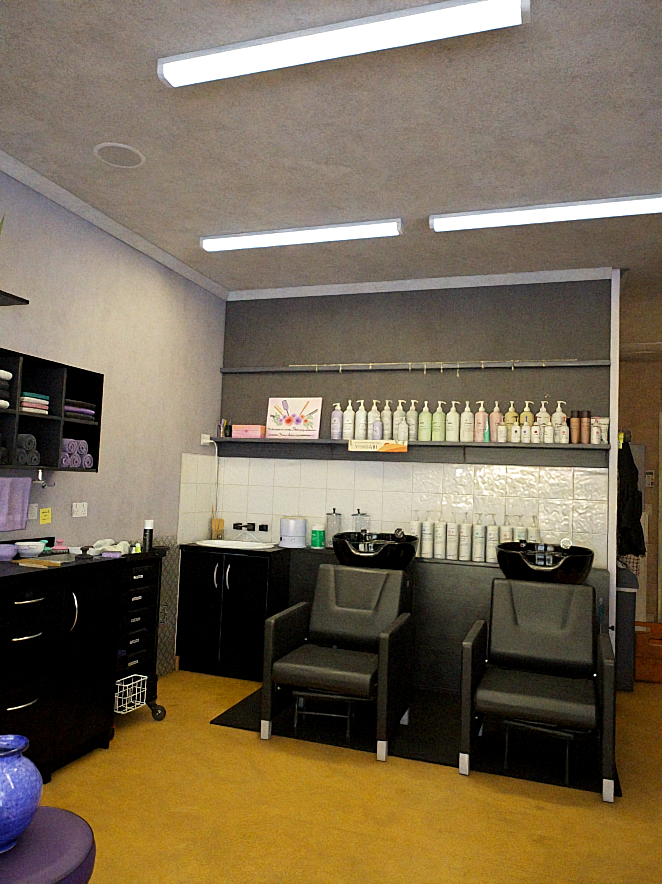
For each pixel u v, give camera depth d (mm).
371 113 2510
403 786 2862
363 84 2330
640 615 5685
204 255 4196
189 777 2865
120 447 3847
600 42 2063
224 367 5001
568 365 4155
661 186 3008
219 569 4362
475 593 4125
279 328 4875
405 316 4569
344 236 3607
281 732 3387
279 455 4781
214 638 4338
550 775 3004
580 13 1942
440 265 4204
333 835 2442
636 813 2704
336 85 2342
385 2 1929
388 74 2267
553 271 4213
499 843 2433
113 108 2548
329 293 4751
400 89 2351
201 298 4690
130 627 3632
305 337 4802
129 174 3104
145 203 3428
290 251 4059
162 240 3958
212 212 3510
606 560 4035
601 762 2807
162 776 2864
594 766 3123
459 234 3676
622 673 4384
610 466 4055
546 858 2346
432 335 4497
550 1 1899
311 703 3847
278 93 2405
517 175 2959
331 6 1954
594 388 4136
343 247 3953
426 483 4429
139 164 2988
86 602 2941
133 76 2338
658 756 3304
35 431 3070
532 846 2422
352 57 2185
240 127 2648
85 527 3572
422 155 2814
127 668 3386
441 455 4400
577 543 4096
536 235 3646
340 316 4725
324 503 4654
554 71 2215
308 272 4453
